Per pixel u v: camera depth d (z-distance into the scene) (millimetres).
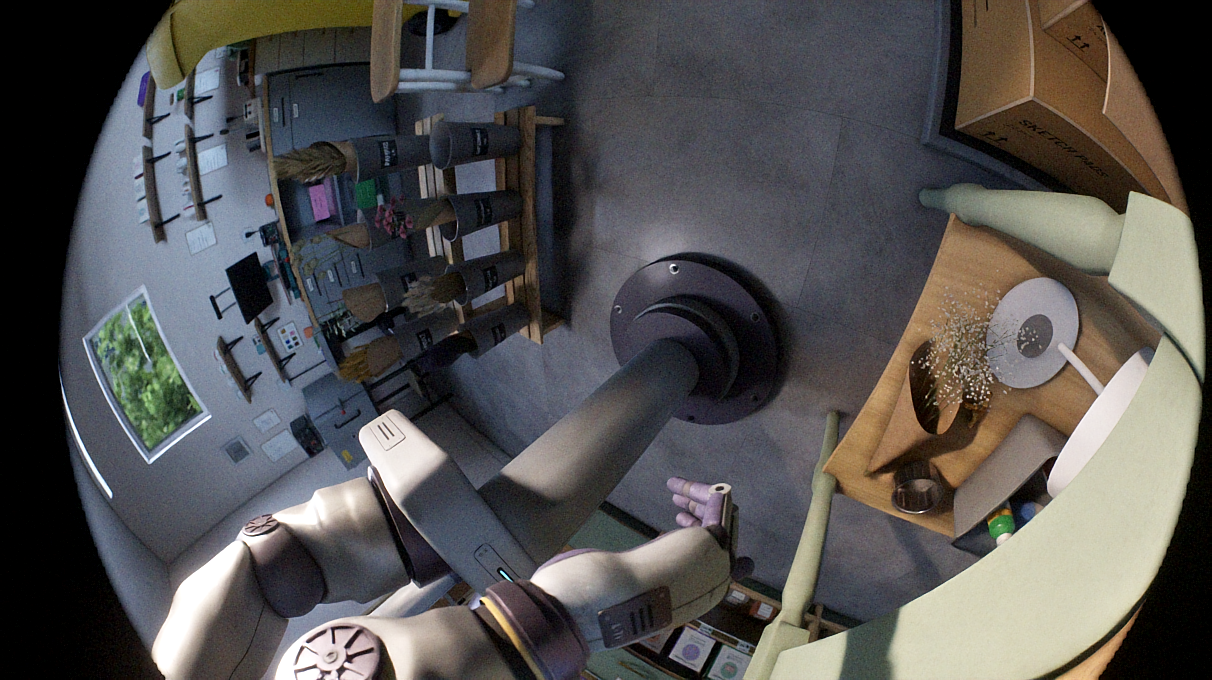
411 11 660
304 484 1684
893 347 628
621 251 954
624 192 856
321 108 923
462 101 1018
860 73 414
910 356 413
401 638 75
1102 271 60
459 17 812
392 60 458
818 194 593
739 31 492
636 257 935
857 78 423
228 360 1117
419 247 1748
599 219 944
